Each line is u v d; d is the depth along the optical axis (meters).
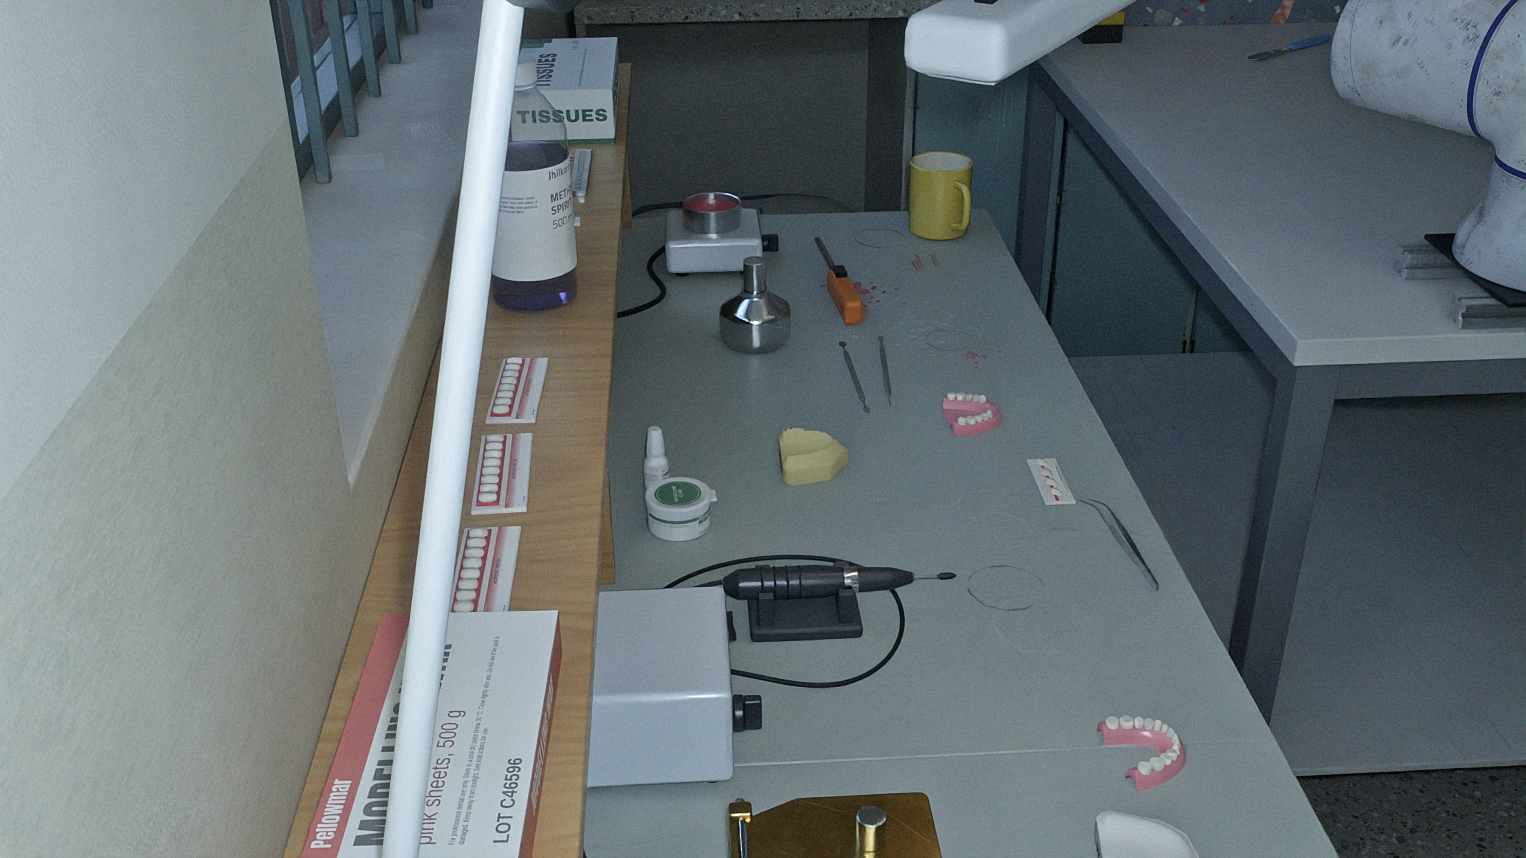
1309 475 1.606
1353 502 2.431
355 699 0.737
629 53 3.294
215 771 0.599
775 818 0.886
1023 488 1.388
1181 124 2.154
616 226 1.387
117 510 0.507
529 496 0.963
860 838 0.861
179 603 0.564
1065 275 2.981
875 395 1.555
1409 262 1.639
